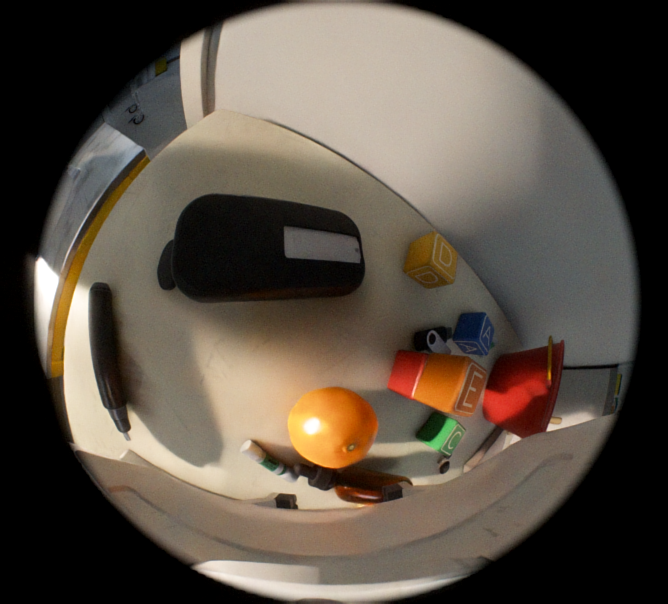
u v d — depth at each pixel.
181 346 0.106
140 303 0.095
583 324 0.146
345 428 0.092
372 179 0.180
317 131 0.175
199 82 0.079
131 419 0.073
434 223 0.237
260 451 0.108
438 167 0.158
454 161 0.140
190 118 0.149
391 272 0.173
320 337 0.144
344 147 0.188
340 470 0.135
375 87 0.098
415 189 0.203
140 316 0.094
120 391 0.066
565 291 0.152
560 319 0.197
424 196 0.206
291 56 0.071
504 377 0.198
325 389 0.118
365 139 0.166
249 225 0.093
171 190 0.107
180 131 0.497
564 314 0.181
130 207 0.088
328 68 0.086
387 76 0.081
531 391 0.140
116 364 0.071
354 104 0.125
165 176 0.103
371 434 0.099
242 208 0.091
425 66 0.056
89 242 0.080
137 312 0.093
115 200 0.098
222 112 0.124
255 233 0.095
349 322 0.153
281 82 0.108
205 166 0.120
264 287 0.095
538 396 0.125
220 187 0.125
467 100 0.069
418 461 0.168
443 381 0.105
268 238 0.099
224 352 0.118
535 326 0.271
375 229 0.172
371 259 0.167
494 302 0.248
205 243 0.079
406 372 0.142
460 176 0.152
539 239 0.139
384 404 0.157
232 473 0.102
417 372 0.131
